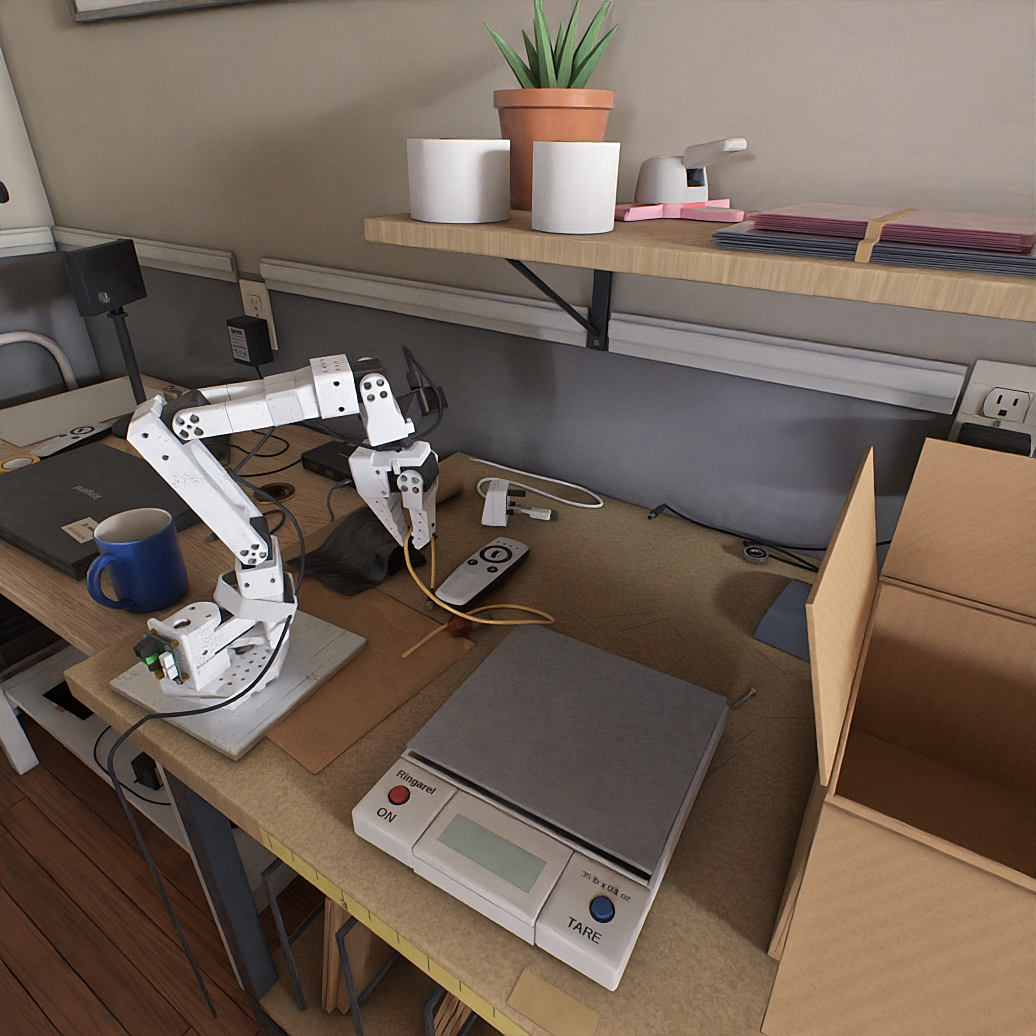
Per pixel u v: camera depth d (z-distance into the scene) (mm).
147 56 1080
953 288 374
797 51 612
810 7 594
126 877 1275
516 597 726
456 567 775
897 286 388
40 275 1453
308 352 1160
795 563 783
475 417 1010
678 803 459
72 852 1318
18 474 994
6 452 1128
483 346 947
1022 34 529
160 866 1295
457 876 424
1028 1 520
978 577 470
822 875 317
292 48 918
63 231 1426
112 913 1216
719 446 812
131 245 1133
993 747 505
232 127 1041
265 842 497
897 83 583
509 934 422
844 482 748
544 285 690
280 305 1150
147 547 721
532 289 866
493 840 444
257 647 612
